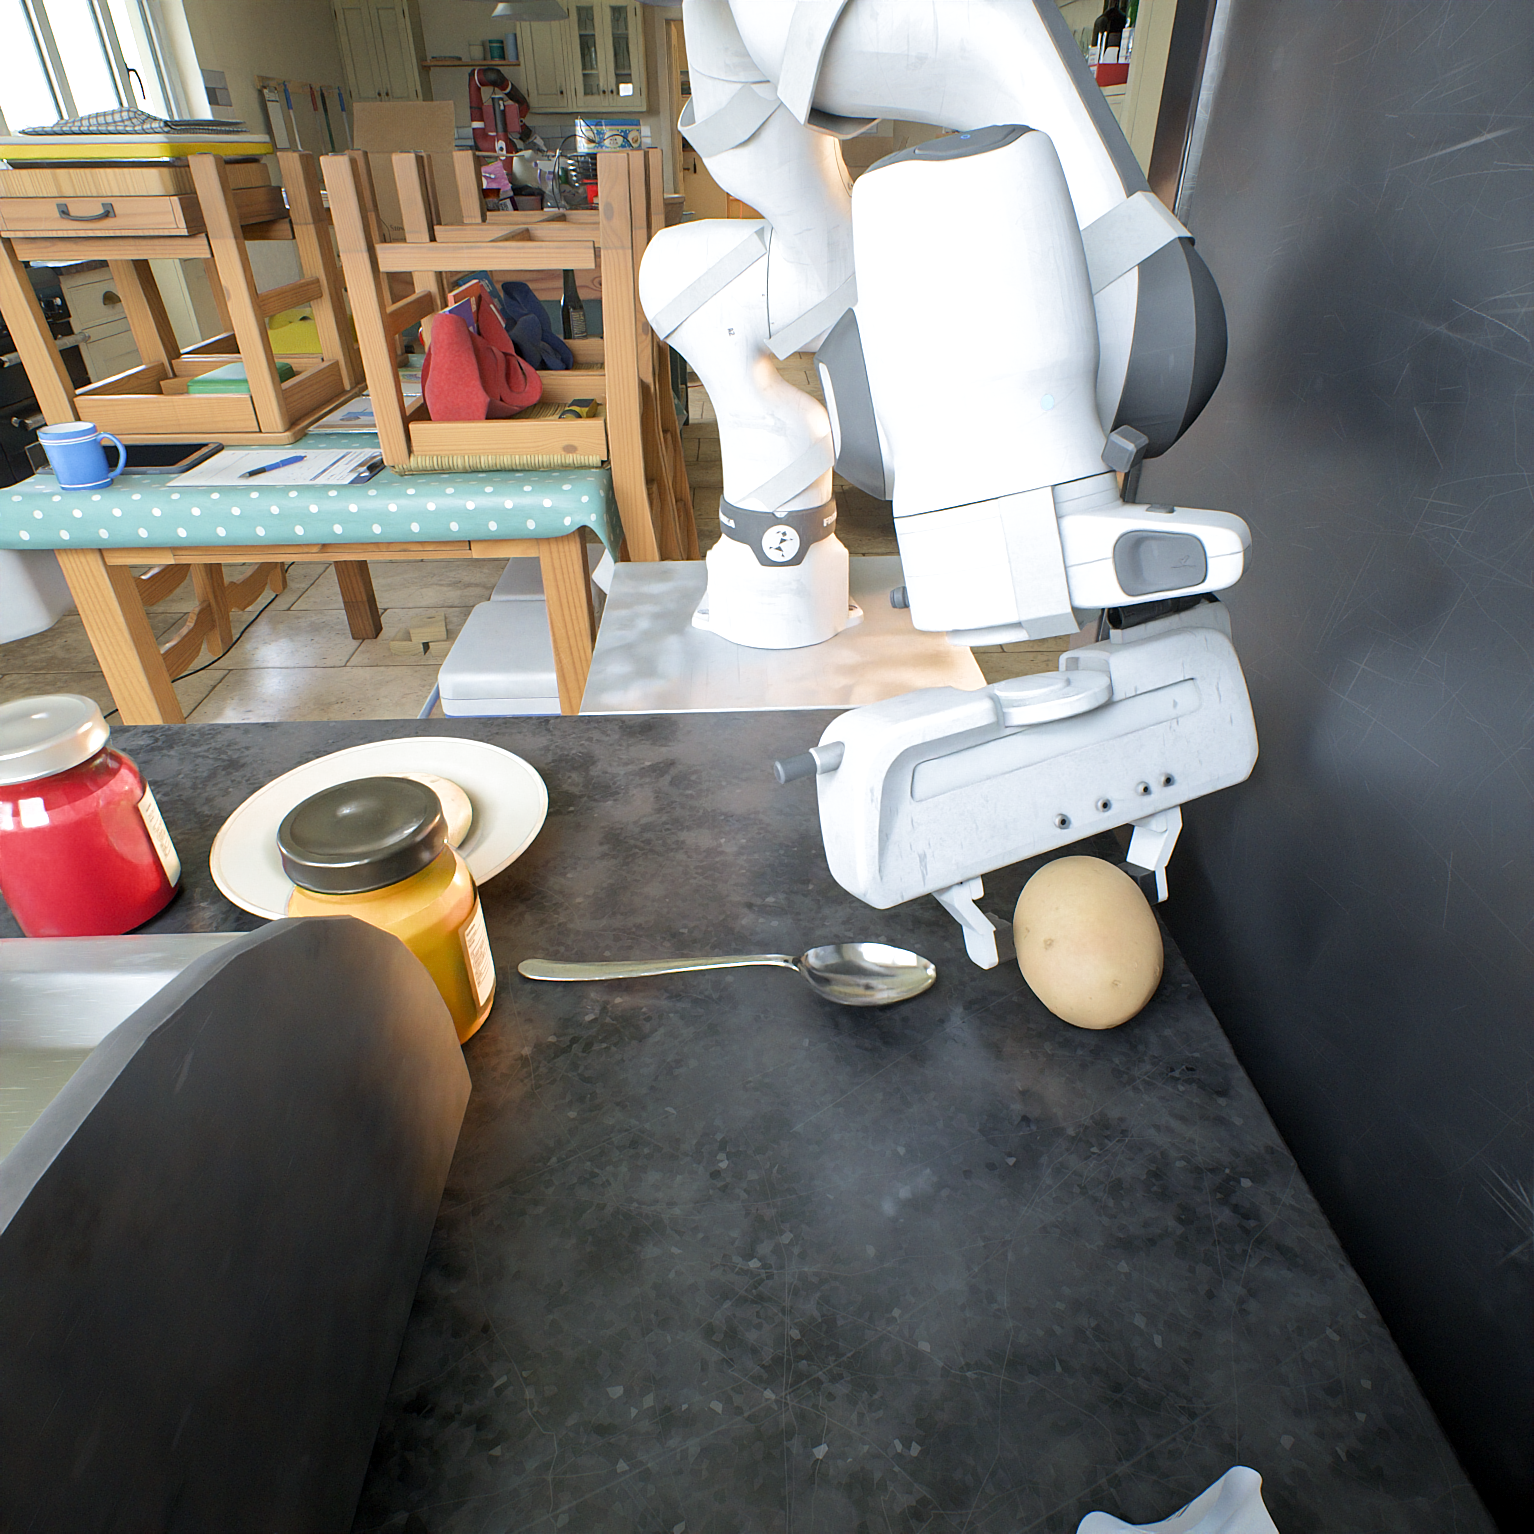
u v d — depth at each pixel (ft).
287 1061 0.793
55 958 0.770
